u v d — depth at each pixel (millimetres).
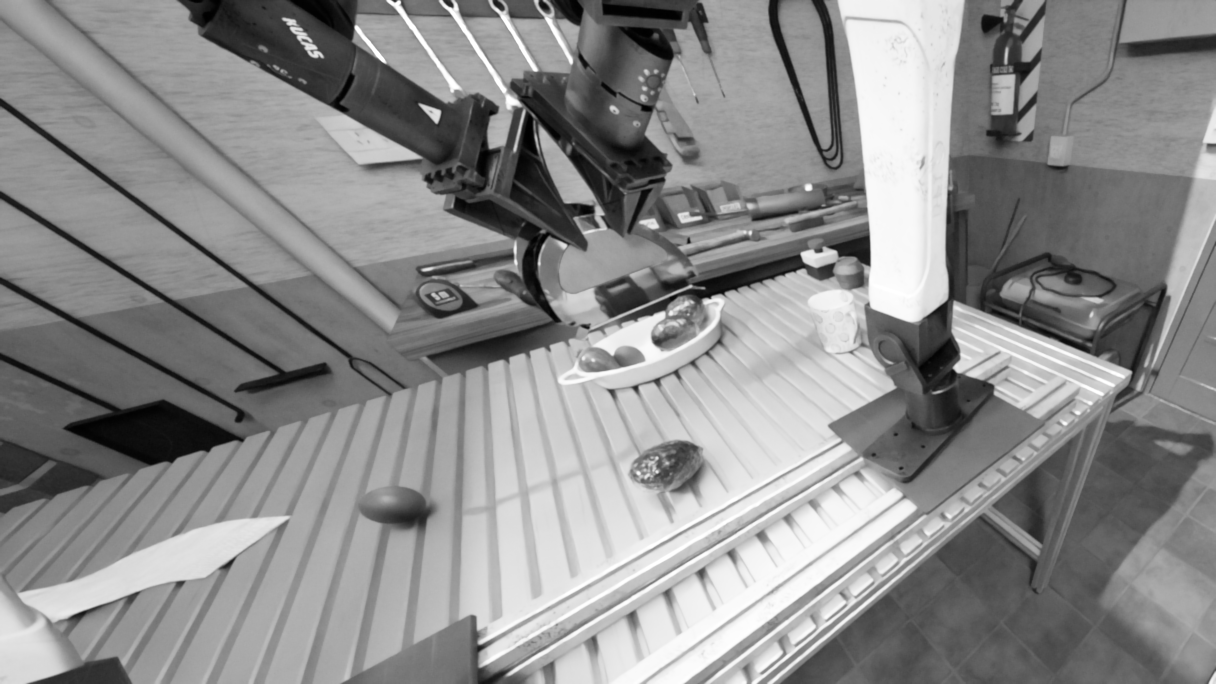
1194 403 1764
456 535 430
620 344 694
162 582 393
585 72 323
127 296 818
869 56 219
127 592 385
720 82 1244
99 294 799
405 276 1038
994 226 2093
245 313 915
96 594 381
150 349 864
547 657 317
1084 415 547
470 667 279
